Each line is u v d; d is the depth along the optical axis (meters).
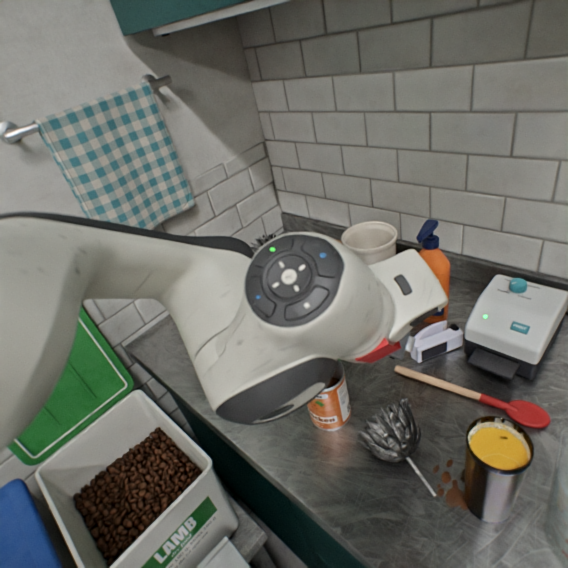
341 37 0.790
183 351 0.921
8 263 0.168
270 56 0.940
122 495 0.828
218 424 0.735
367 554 0.518
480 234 0.818
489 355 0.680
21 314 0.158
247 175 1.109
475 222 0.811
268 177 1.166
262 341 0.276
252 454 0.671
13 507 0.724
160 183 0.865
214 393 0.312
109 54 0.779
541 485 0.537
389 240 0.901
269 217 1.216
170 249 0.316
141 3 0.675
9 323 0.152
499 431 0.469
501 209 0.759
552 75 0.594
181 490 0.843
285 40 0.886
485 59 0.641
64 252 0.210
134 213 0.835
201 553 0.783
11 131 0.654
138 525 0.780
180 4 0.612
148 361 0.920
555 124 0.624
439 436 0.623
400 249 0.981
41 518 0.704
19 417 0.160
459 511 0.534
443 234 0.882
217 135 1.008
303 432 0.683
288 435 0.685
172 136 0.922
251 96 1.047
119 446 0.916
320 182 1.060
